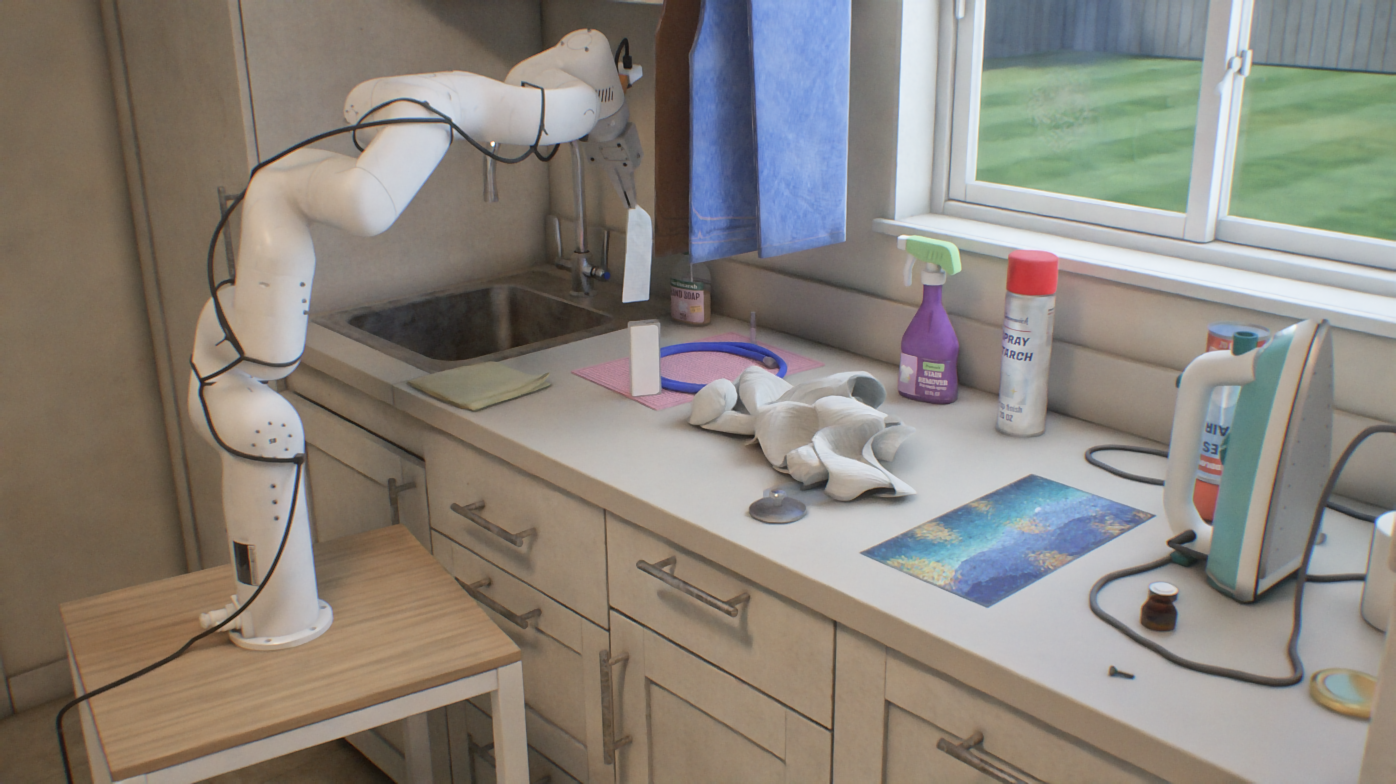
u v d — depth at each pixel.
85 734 1.797
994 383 1.974
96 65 2.664
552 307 2.519
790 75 1.770
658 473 1.716
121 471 2.898
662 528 1.621
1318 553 1.481
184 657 1.628
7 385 2.698
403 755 2.405
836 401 1.708
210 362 1.639
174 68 2.451
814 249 2.211
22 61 2.573
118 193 2.752
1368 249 1.673
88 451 2.840
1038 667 1.265
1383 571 1.306
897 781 1.449
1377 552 1.314
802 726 1.535
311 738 1.526
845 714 1.474
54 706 2.887
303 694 1.547
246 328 1.545
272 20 2.256
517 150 2.647
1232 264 1.769
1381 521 1.323
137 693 1.553
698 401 1.851
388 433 2.183
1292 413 1.309
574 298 2.497
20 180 2.622
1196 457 1.436
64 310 2.737
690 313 2.318
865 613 1.390
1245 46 1.744
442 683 1.592
